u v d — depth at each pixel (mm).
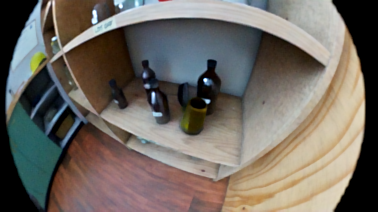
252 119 332
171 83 635
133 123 447
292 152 193
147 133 415
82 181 543
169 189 627
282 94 174
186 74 570
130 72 646
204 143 385
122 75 586
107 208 449
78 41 153
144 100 543
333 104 74
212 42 407
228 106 506
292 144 205
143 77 471
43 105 562
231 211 373
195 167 634
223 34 366
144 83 496
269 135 198
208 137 401
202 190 619
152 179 671
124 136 718
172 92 579
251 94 395
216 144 380
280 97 181
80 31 238
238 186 461
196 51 461
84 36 139
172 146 379
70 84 609
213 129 424
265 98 260
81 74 327
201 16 87
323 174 56
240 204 339
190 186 642
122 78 593
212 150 365
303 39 53
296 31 53
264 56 288
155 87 332
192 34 408
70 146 752
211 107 436
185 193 608
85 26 248
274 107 202
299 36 55
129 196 561
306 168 117
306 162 125
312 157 111
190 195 597
